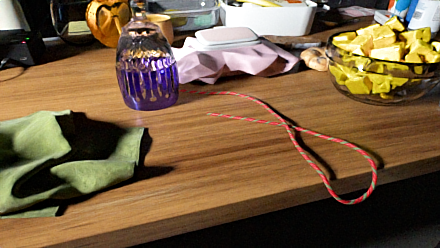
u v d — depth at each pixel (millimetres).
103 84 486
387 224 1102
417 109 413
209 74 460
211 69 453
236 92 460
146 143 342
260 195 271
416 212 1151
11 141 336
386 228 1086
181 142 344
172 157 319
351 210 1160
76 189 264
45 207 253
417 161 318
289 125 364
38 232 236
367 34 432
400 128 370
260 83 490
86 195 271
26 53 540
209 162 312
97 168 267
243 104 426
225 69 480
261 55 484
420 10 685
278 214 1142
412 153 326
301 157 319
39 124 349
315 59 532
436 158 326
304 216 1134
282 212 1151
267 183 285
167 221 252
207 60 457
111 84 486
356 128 370
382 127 372
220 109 413
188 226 265
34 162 262
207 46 478
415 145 339
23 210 250
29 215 246
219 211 266
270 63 482
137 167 305
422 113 403
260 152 327
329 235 1060
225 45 484
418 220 1118
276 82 494
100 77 512
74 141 337
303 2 744
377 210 1160
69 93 457
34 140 300
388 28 392
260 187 280
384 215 1138
